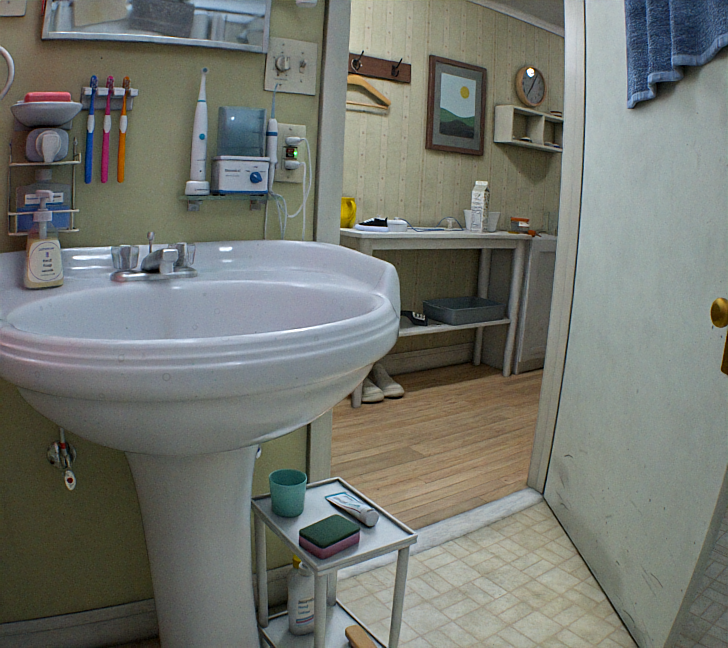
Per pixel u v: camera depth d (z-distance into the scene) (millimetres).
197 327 977
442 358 3499
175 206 1078
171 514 825
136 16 927
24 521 1005
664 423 1233
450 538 1731
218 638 891
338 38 1171
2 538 981
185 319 968
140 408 615
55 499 1039
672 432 1193
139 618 1170
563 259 1889
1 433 959
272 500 1042
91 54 922
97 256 980
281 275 1075
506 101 3421
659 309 1289
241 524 891
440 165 3230
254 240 1139
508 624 1324
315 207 1237
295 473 1079
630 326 1435
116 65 953
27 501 1005
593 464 1597
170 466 794
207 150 1089
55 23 848
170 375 594
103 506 1100
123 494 1121
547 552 1645
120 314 900
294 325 1002
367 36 2813
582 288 1755
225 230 1145
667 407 1226
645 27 1257
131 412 616
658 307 1294
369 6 2780
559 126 3669
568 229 1860
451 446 2416
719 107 1006
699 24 1026
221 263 1105
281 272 1110
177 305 962
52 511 1038
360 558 925
